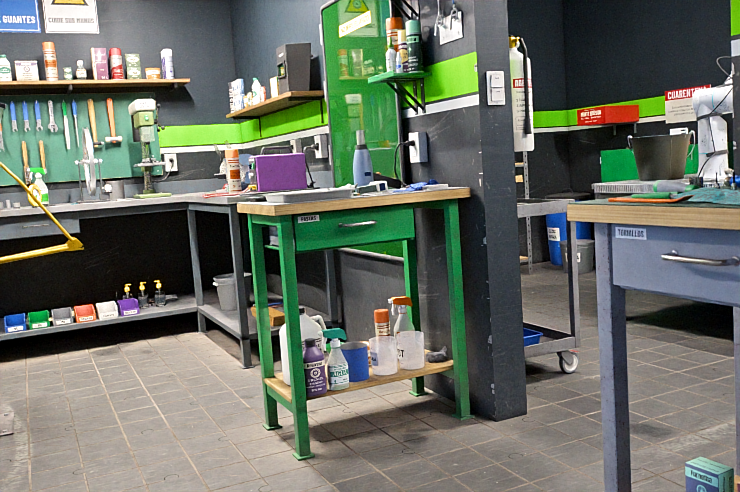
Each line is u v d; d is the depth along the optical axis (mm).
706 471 1443
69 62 4708
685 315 4089
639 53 5672
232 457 2497
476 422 2664
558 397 2872
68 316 4370
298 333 2405
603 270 1426
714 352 3333
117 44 4827
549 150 6424
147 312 4430
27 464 2567
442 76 2727
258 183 3599
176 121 5023
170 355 4013
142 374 3658
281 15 4213
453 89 2669
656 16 5486
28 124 4580
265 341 2714
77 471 2472
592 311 4358
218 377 3506
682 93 5343
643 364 3231
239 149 5225
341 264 3806
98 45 4776
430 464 2323
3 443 2799
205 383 3418
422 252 3011
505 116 2585
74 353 4226
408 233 2560
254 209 2497
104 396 3325
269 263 4945
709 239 1197
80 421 2995
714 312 4112
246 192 3603
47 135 4662
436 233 2892
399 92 2888
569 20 6329
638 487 2065
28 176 4603
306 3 3852
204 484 2297
